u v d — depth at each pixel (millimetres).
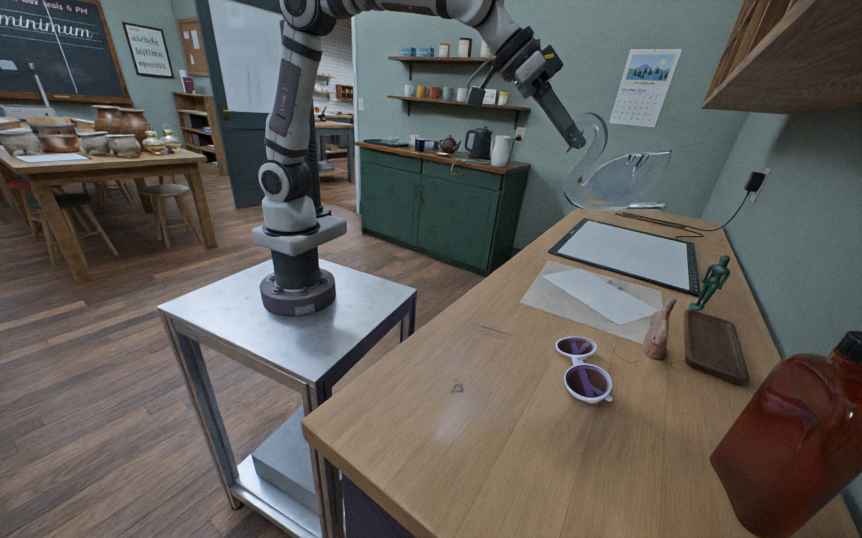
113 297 2065
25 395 1396
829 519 343
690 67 1962
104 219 3157
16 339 1676
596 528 316
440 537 299
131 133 2326
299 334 688
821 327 550
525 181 2710
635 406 458
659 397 477
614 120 2255
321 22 528
